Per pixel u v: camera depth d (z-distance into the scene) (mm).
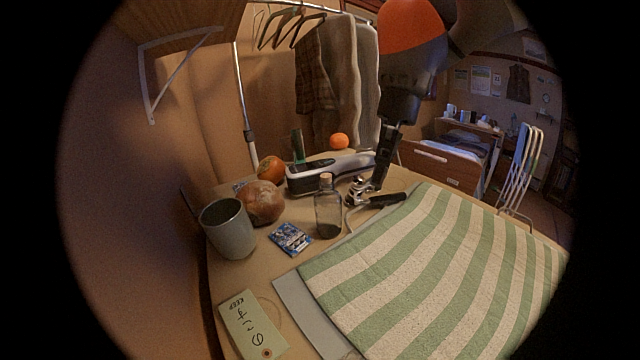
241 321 124
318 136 949
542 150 999
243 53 685
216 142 794
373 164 371
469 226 199
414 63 193
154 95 204
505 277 105
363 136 746
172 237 177
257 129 895
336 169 338
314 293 155
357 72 528
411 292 139
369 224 249
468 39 157
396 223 236
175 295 119
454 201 258
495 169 1653
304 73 651
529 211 918
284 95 901
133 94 129
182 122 392
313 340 112
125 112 112
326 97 581
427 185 318
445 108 2229
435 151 1115
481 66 1484
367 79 609
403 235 214
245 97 790
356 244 211
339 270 179
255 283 176
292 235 241
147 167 160
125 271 65
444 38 170
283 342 107
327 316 134
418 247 191
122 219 86
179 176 286
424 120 1900
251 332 114
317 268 184
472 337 69
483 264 136
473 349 57
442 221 223
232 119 798
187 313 119
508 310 68
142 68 141
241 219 189
